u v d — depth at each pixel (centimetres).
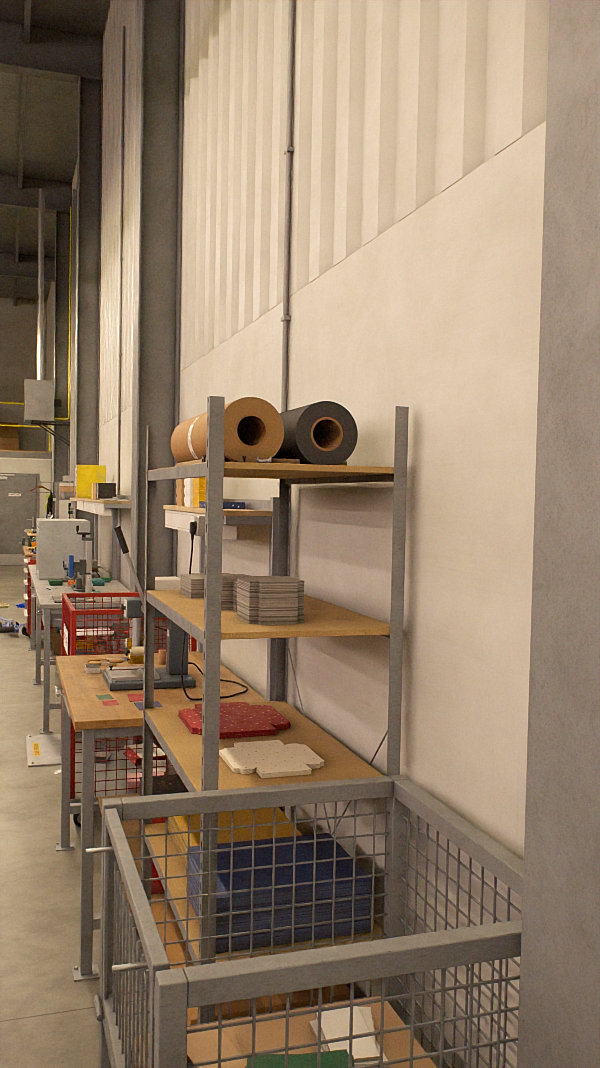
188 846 205.3
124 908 175.0
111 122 916.2
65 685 366.4
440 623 215.7
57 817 471.3
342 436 237.2
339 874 239.0
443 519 214.6
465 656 203.9
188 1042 190.2
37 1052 273.3
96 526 987.4
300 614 234.3
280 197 347.2
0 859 416.1
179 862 279.5
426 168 229.2
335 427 239.2
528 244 180.3
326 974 132.9
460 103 207.8
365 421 261.7
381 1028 137.9
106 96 975.4
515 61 185.4
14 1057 270.7
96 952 333.5
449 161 212.8
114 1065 175.1
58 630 944.8
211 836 206.9
